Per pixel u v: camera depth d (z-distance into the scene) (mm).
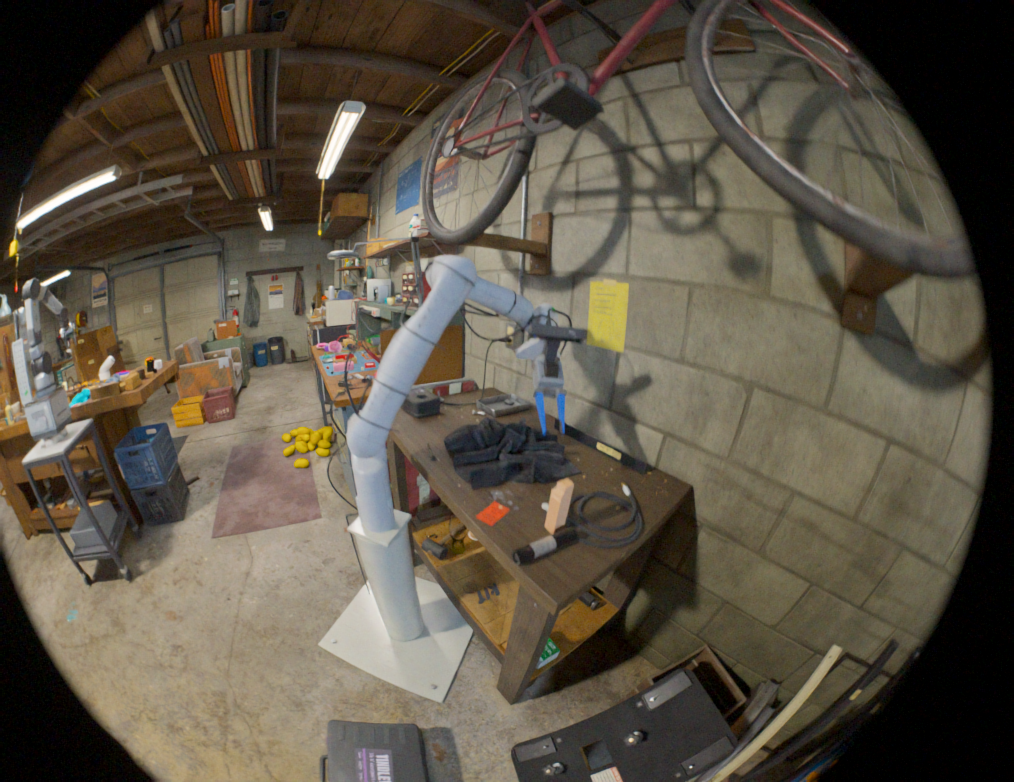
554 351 716
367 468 730
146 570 799
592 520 616
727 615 590
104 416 888
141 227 2170
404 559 827
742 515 590
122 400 867
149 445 1048
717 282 590
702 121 462
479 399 1205
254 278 4300
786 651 383
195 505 1404
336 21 596
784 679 347
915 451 178
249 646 737
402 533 806
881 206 164
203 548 1124
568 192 898
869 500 283
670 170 597
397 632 925
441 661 884
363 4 525
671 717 414
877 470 275
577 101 300
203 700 402
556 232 984
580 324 982
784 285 447
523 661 596
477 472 727
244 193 1953
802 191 184
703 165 518
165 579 824
